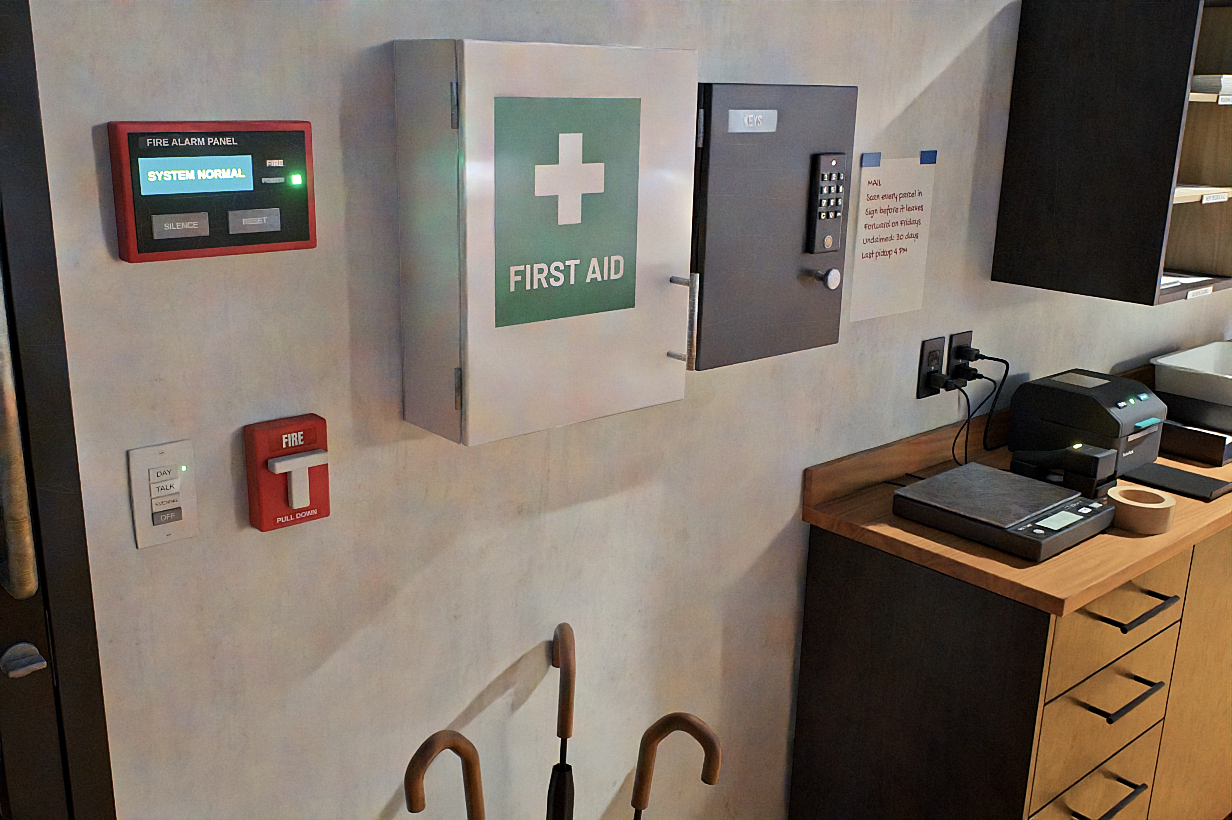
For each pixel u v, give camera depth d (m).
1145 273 2.087
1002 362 2.241
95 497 1.239
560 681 1.648
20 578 1.139
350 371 1.409
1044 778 1.853
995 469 2.138
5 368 1.087
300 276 1.339
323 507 1.387
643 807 1.505
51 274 1.157
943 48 2.054
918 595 1.913
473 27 1.417
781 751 2.205
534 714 1.747
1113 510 1.978
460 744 1.413
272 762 1.459
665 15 1.614
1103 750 1.991
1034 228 2.233
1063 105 2.150
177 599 1.326
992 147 2.226
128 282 1.212
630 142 1.430
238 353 1.310
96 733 1.294
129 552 1.277
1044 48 2.160
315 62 1.294
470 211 1.299
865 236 2.018
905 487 2.037
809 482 2.051
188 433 1.291
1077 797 1.961
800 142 1.706
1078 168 2.148
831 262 1.816
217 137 1.208
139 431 1.255
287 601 1.422
